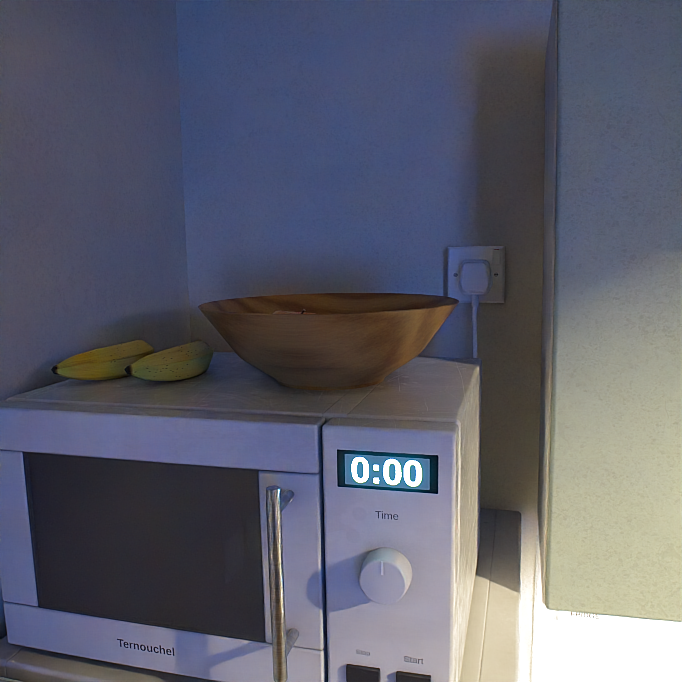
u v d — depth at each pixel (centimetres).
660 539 72.3
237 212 113.7
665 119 66.5
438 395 64.8
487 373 106.5
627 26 66.3
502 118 100.6
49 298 82.9
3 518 65.7
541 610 108.8
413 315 62.0
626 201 68.6
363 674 57.1
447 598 54.6
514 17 98.1
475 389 73.9
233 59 110.2
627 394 71.2
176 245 113.8
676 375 69.6
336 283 110.9
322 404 62.1
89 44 89.3
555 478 74.4
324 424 55.9
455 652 56.9
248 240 113.9
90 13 89.2
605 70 67.4
